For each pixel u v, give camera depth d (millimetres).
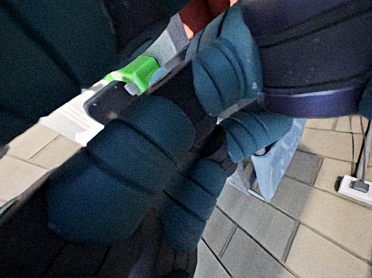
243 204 665
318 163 612
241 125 55
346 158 565
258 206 624
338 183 527
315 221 494
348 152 575
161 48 149
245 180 420
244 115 57
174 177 53
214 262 574
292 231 512
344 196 496
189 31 531
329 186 536
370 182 461
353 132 615
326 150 624
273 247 507
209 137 59
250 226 590
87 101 176
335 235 447
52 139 557
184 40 140
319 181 563
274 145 204
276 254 491
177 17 128
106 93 174
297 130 278
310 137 703
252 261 513
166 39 133
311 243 463
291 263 458
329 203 505
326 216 487
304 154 666
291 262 459
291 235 506
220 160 55
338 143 617
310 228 492
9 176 504
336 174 549
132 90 175
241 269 515
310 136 707
